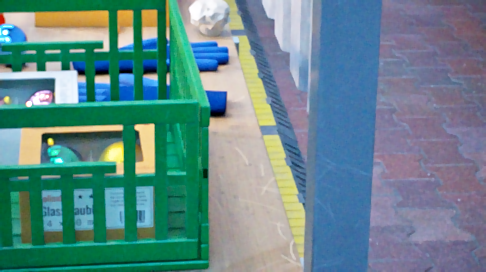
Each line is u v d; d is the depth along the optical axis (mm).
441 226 3397
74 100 1476
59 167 1213
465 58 4751
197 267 1269
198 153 1258
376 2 1041
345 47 1053
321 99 1067
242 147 1575
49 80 1574
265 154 1555
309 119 1116
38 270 1249
